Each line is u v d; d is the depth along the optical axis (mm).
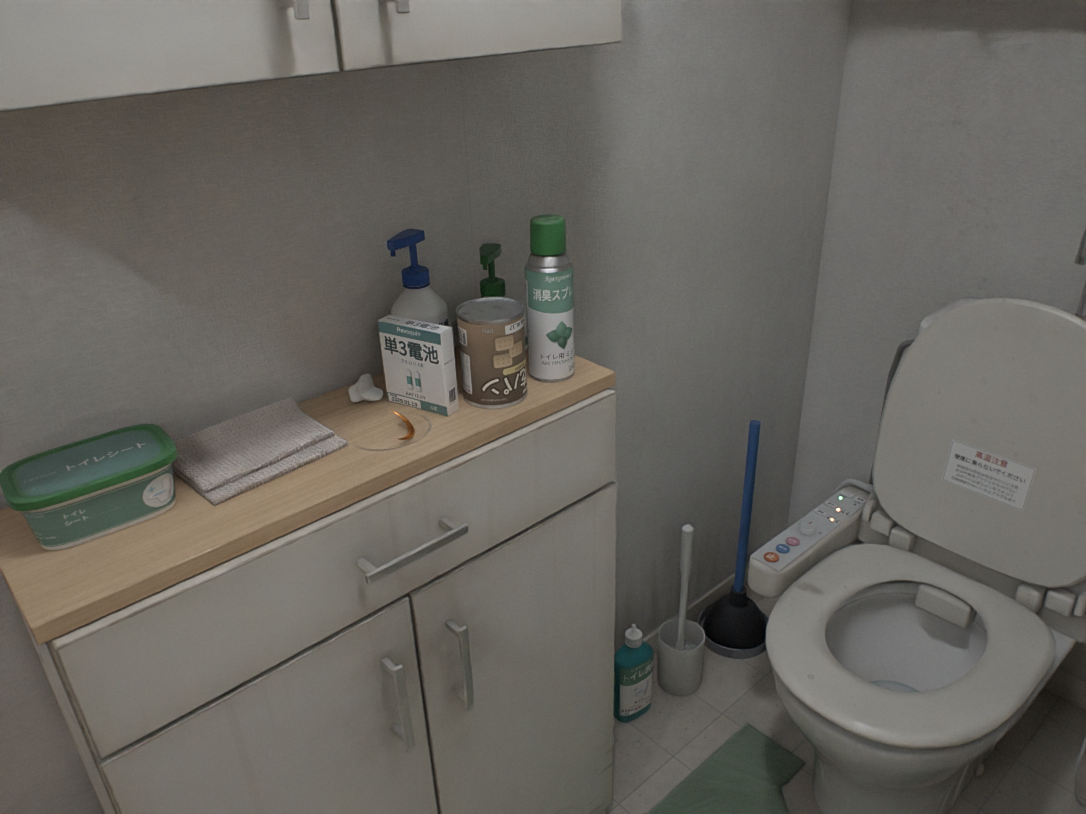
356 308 1056
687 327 1547
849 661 1472
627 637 1611
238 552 790
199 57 615
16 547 780
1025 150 1427
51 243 801
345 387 1066
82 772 1006
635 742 1640
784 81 1503
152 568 746
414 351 969
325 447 917
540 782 1266
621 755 1614
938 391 1351
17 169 762
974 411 1315
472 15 758
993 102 1439
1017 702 1161
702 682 1773
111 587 724
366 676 942
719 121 1416
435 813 1114
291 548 816
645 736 1653
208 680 801
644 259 1402
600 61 1194
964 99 1473
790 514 2092
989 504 1334
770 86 1480
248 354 977
